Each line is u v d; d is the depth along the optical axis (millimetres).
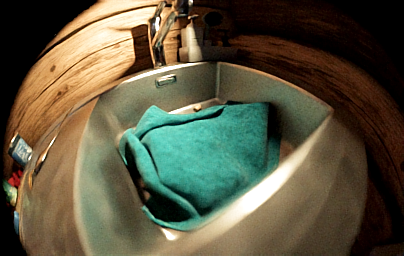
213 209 204
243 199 59
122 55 186
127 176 201
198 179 194
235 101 387
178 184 181
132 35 139
